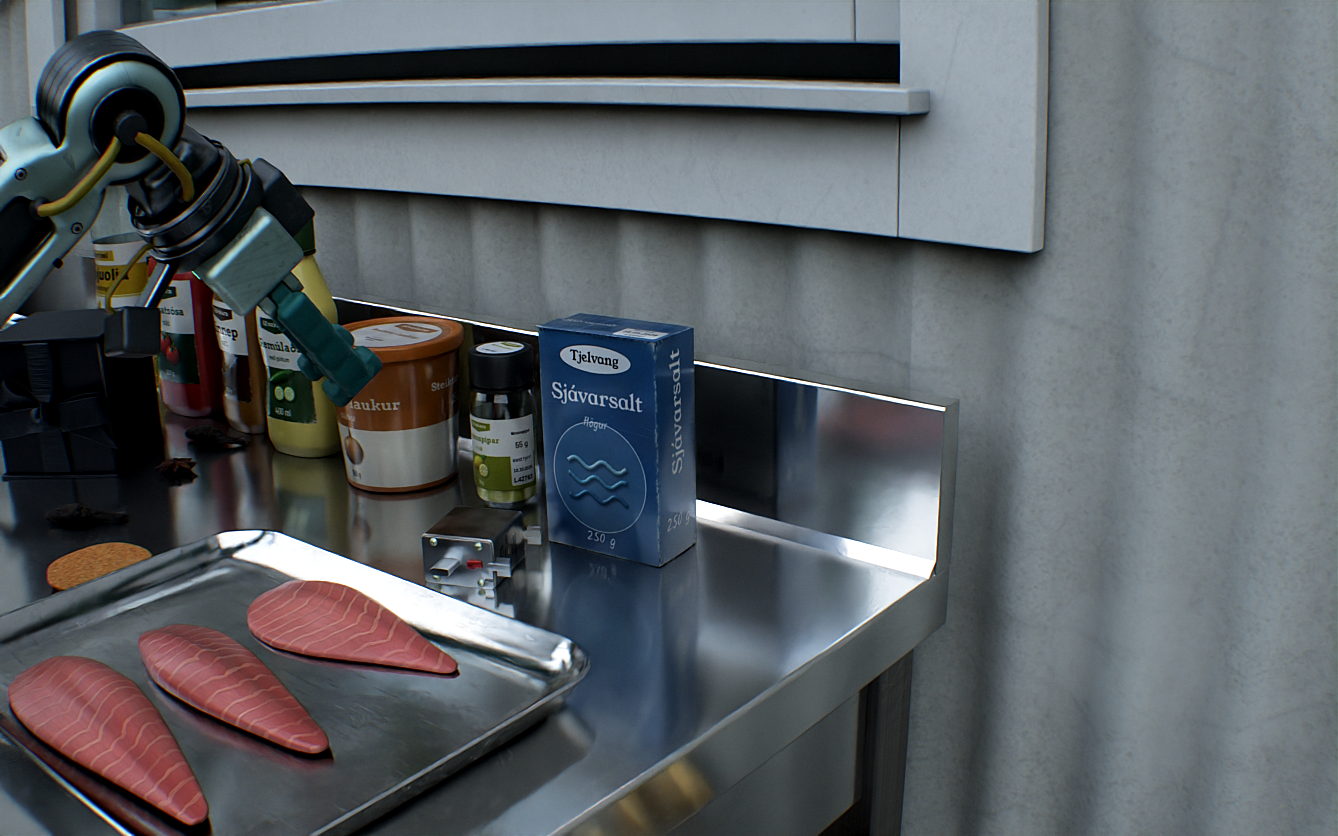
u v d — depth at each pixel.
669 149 0.826
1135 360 0.689
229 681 0.584
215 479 0.919
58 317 0.967
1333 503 0.640
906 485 0.737
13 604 0.707
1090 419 0.725
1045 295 0.709
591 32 0.887
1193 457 0.684
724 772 0.594
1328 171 0.590
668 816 0.563
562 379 0.759
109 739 0.533
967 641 0.818
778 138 0.771
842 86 0.712
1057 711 0.783
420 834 0.502
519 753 0.563
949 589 0.811
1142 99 0.652
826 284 0.803
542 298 0.976
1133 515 0.706
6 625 0.642
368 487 0.887
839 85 0.725
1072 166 0.685
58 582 0.721
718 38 0.821
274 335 0.939
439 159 0.968
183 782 0.510
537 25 0.917
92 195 0.571
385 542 0.801
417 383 0.862
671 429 0.744
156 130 0.571
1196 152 0.635
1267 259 0.630
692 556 0.772
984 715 0.810
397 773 0.537
